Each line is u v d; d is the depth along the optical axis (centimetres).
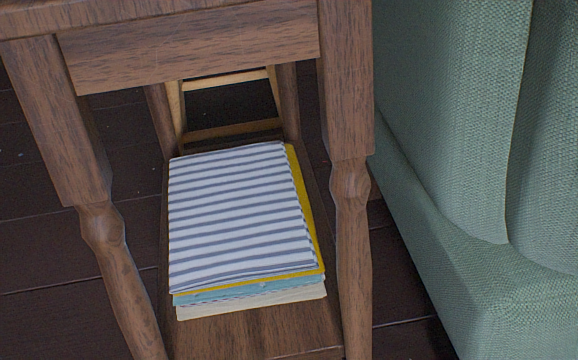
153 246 106.8
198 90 155.5
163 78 38.4
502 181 46.9
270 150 82.2
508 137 44.4
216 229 69.6
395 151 69.4
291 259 64.3
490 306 49.1
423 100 51.3
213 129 108.5
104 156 42.9
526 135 41.9
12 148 141.2
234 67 38.7
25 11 32.6
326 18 36.9
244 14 36.8
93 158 40.2
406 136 58.4
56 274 103.5
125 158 132.1
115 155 133.6
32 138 144.2
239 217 70.9
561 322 47.9
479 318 50.3
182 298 64.1
